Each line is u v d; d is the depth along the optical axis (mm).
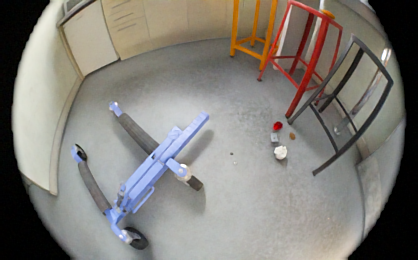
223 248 387
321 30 357
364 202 285
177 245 393
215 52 1208
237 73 1013
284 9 974
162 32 1131
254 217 470
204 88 916
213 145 684
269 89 915
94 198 377
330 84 837
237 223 460
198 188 487
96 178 542
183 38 1318
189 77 988
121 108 833
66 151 608
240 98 862
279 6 1012
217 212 495
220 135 715
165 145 508
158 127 746
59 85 678
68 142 654
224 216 483
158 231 428
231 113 795
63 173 500
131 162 621
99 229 359
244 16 1190
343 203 390
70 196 420
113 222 333
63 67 712
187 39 1342
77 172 536
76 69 954
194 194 545
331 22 300
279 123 719
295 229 395
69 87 857
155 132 727
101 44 956
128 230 363
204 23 1180
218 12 1106
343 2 257
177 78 985
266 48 849
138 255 322
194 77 986
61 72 689
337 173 523
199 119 666
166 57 1182
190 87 924
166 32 1145
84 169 455
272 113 793
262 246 373
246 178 582
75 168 549
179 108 821
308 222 399
